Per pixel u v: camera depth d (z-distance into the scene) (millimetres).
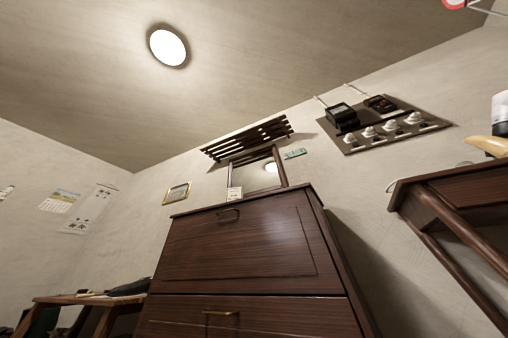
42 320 1053
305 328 376
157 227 1402
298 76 1463
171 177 1949
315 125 1333
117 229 1708
